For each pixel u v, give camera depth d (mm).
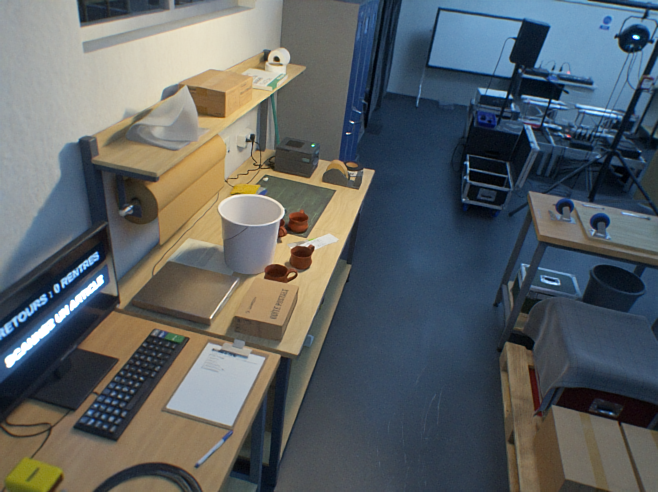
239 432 1459
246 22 2727
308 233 2496
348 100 3527
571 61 7664
